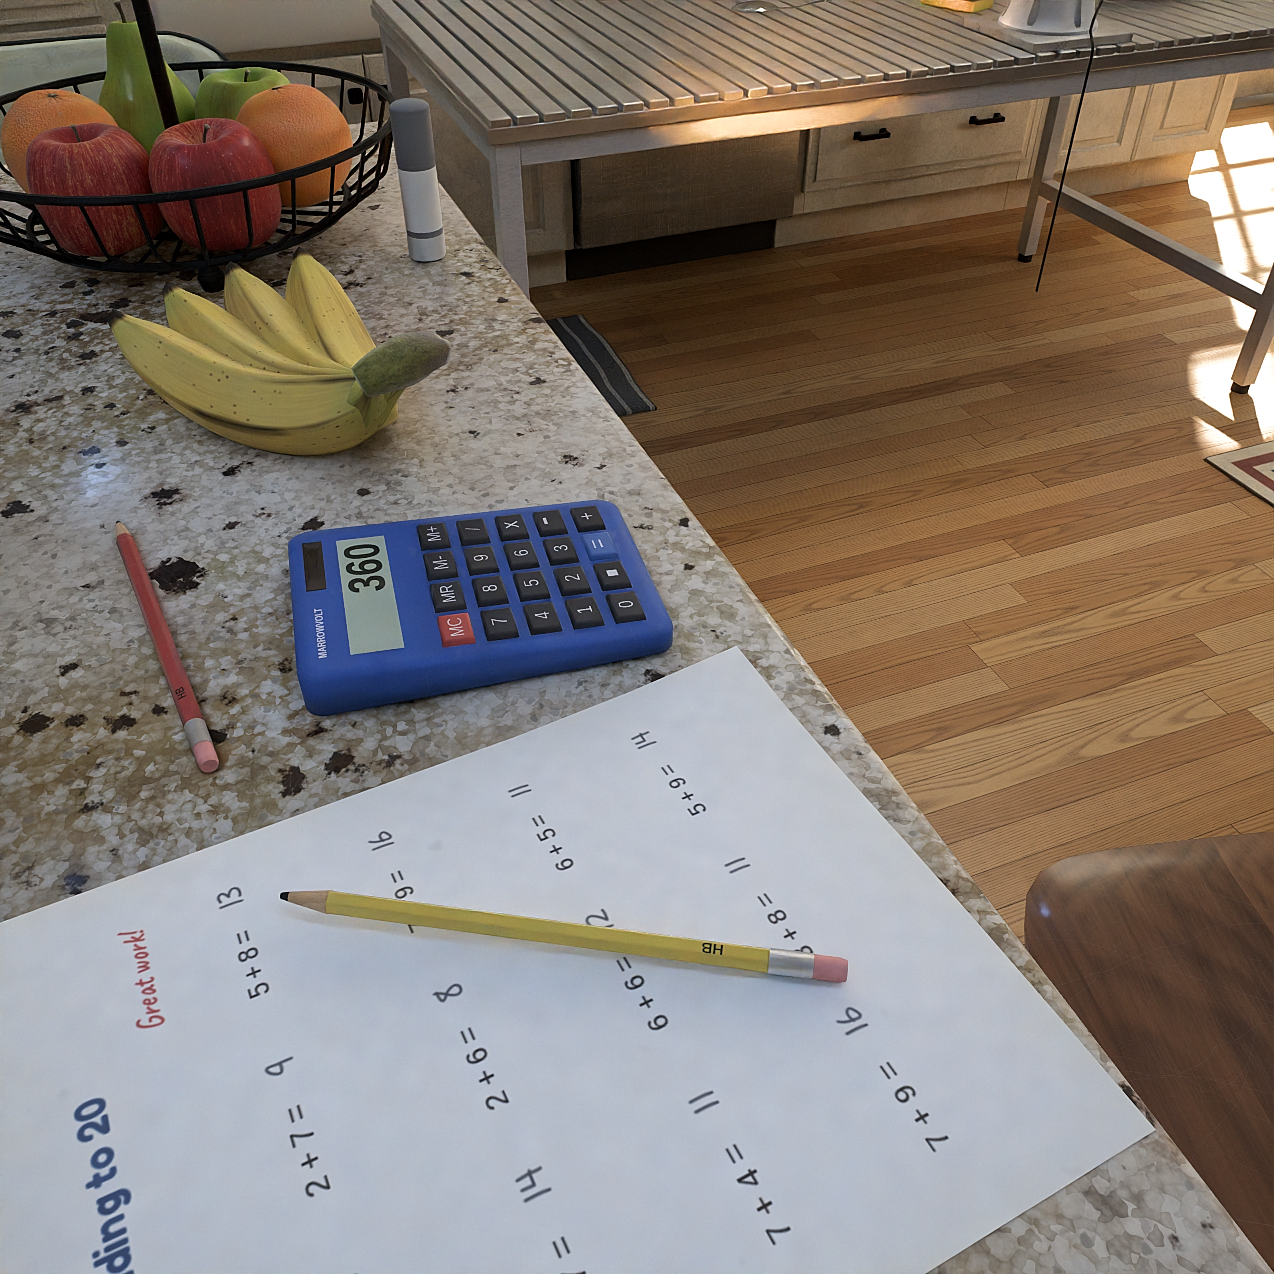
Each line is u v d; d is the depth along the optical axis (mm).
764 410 2450
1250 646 1847
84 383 628
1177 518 2128
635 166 2739
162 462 564
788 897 357
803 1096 308
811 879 362
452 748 412
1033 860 1518
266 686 438
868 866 366
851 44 1864
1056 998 333
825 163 2937
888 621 1902
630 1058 316
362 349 578
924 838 379
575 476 551
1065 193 2838
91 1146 298
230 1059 317
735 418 2424
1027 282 2954
